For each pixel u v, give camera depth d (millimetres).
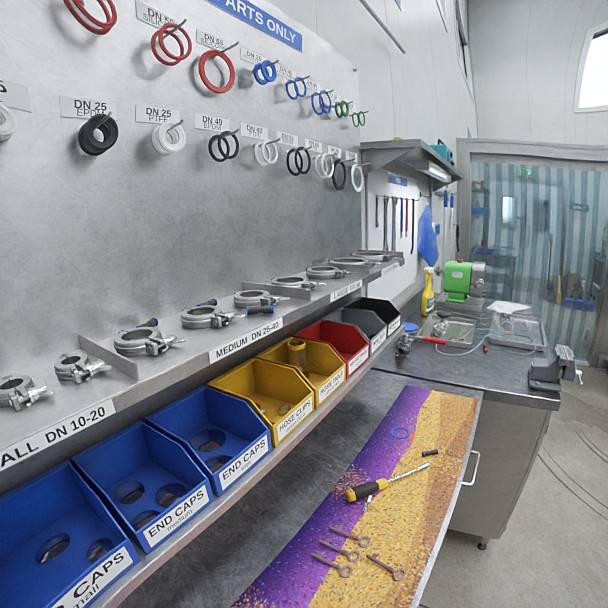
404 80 1499
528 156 2781
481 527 1201
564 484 1512
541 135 4907
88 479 347
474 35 4899
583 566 1098
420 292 2027
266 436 523
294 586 458
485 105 5290
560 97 4506
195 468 421
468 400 1011
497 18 4615
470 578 1109
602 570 1087
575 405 2250
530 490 1537
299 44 701
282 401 687
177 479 460
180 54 422
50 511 338
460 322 1709
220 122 553
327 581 467
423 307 1841
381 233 1346
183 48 423
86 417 261
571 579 1058
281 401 687
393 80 1357
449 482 683
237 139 545
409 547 526
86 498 369
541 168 5102
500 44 4728
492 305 2009
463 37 4391
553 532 1244
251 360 692
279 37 635
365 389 1125
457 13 3745
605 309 2652
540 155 2657
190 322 464
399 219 1536
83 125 331
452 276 1977
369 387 1136
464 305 1943
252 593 441
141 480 448
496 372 1174
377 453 809
